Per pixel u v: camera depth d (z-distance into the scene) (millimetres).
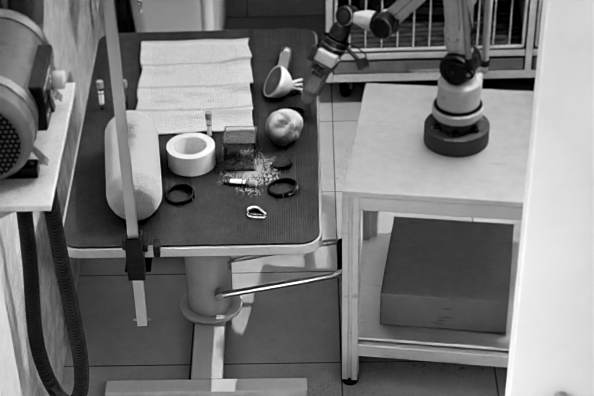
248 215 3610
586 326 2211
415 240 4132
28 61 2668
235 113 3926
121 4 5591
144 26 5162
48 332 3963
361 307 4094
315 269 4475
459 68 3646
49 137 2782
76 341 3346
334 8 4878
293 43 4202
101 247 3551
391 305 3989
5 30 2692
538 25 4893
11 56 2641
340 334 4252
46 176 2689
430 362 4147
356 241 3781
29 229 3268
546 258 2135
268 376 4136
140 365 4194
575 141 2011
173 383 4044
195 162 3721
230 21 5591
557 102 1975
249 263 4511
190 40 4230
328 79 5040
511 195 3645
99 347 4259
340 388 4087
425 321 4003
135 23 5179
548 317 2203
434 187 3684
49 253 3995
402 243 4125
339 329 4268
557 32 1910
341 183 4794
